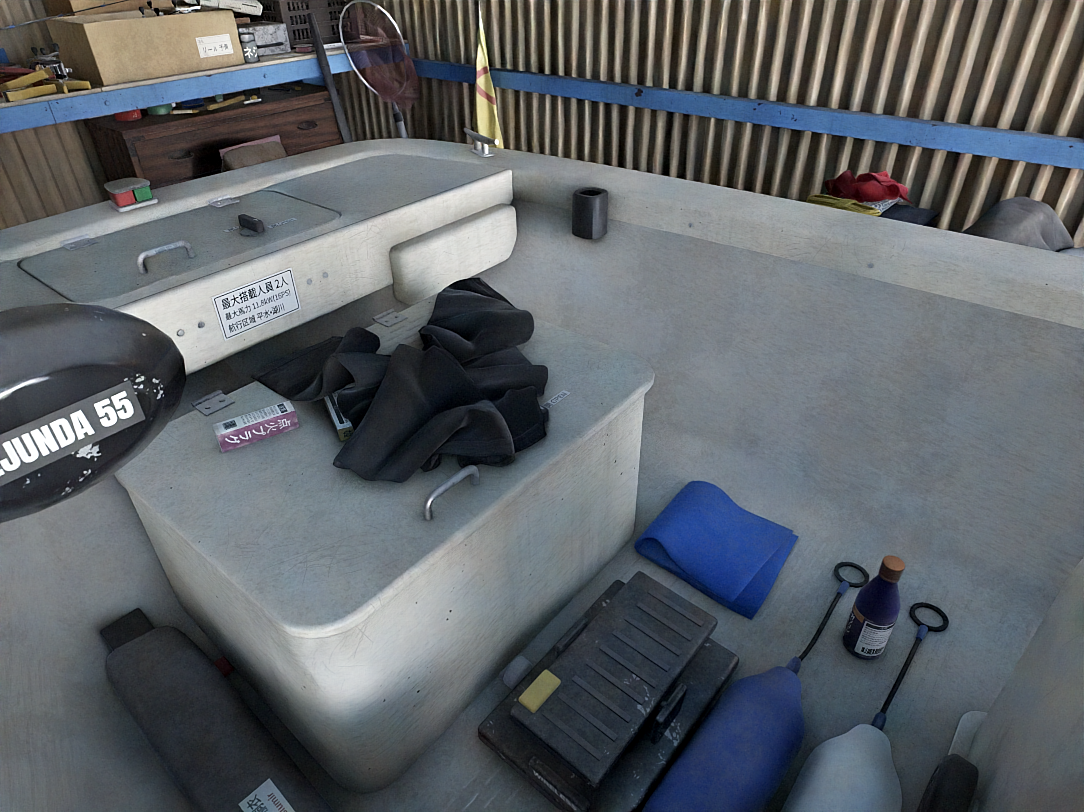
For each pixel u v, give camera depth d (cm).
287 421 85.5
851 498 117.2
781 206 118.7
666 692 81.5
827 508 118.4
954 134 184.9
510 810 79.0
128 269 98.7
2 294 92.6
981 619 99.9
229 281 99.1
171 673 81.1
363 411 84.6
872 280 109.4
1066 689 53.8
